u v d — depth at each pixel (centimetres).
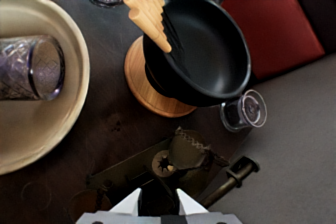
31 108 33.3
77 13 41.9
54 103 32.7
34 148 25.5
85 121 38.7
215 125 54.2
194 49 44.4
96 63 42.0
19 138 28.8
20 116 32.0
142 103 44.2
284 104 62.2
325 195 25.0
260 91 90.6
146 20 20.8
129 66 44.0
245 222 31.6
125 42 46.4
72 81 30.9
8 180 29.5
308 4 65.5
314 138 38.0
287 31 75.6
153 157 31.6
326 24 64.6
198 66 43.8
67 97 30.9
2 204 28.0
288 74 84.7
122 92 43.6
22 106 32.5
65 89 32.0
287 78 81.2
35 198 31.2
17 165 21.2
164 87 34.5
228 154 54.5
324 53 71.4
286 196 30.6
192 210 13.5
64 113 29.2
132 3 20.0
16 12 27.3
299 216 25.3
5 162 22.8
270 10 75.6
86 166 37.0
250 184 40.1
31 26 29.9
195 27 44.9
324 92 50.2
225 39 44.8
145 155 31.2
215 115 55.0
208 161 24.7
